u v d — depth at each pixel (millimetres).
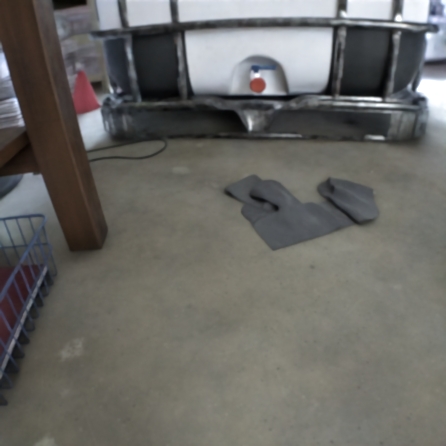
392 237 529
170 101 909
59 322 421
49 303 452
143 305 442
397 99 829
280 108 879
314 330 389
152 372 356
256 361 360
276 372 347
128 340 394
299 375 341
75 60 1488
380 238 529
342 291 439
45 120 420
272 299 437
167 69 882
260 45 809
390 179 700
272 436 288
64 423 304
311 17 728
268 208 615
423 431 269
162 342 390
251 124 939
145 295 458
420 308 399
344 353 358
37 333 406
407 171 729
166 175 779
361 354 354
